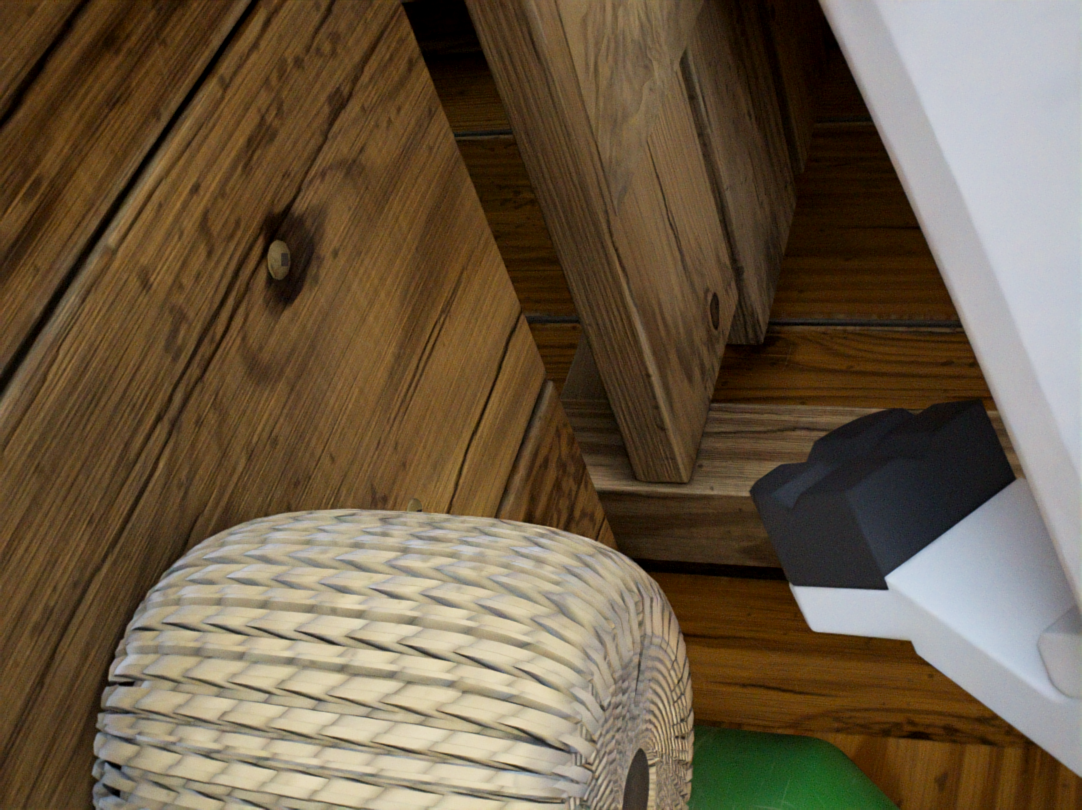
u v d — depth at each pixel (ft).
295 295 0.837
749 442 1.521
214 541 0.712
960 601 0.392
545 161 1.218
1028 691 0.367
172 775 0.630
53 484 0.651
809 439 1.501
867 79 0.283
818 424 1.511
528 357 1.151
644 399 1.415
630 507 1.545
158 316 0.720
